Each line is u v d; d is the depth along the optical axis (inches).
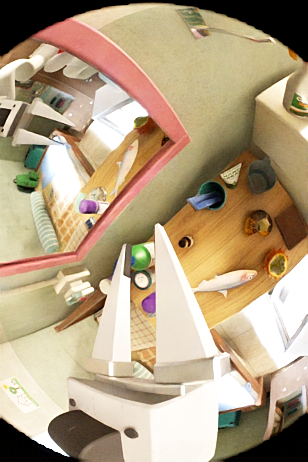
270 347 35.90
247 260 16.69
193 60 3.44
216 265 18.46
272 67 3.24
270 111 6.51
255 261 16.22
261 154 14.38
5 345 19.93
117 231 15.62
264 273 15.67
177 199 18.72
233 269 17.52
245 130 12.68
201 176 17.13
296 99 3.30
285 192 13.72
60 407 16.28
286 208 13.88
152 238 22.01
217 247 18.31
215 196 16.68
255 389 26.62
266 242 15.48
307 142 5.30
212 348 2.20
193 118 7.82
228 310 17.83
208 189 16.84
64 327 36.23
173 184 14.63
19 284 10.16
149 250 17.62
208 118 8.42
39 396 15.20
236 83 5.55
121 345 3.36
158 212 18.43
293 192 13.06
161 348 2.47
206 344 2.15
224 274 17.46
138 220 16.71
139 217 16.23
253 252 16.31
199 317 2.71
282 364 31.22
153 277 21.28
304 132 5.13
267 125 8.66
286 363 30.21
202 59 3.40
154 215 18.43
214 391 1.97
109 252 19.08
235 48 2.27
